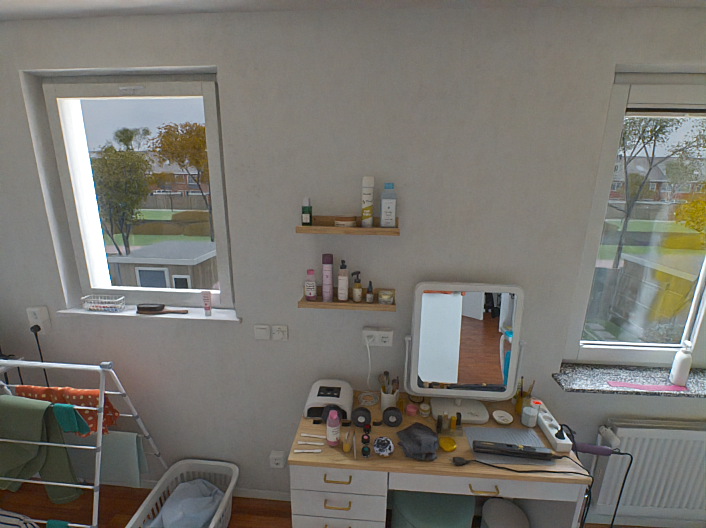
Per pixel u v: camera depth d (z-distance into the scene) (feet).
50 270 5.417
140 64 4.532
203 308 5.721
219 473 6.216
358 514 4.285
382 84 4.382
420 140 4.519
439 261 4.914
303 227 4.517
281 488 6.196
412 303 5.105
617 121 4.520
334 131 4.570
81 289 5.832
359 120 4.512
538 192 4.574
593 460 5.286
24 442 4.502
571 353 5.401
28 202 5.151
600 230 4.892
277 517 5.905
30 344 5.810
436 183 4.643
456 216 4.735
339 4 4.074
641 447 5.073
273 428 5.869
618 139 4.574
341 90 4.435
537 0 3.888
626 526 5.790
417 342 4.797
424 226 4.803
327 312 5.244
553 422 4.597
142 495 6.256
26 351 5.854
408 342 4.830
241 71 4.465
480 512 5.957
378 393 5.409
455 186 4.635
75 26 4.469
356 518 4.304
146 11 4.277
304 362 5.495
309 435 4.479
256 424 5.874
